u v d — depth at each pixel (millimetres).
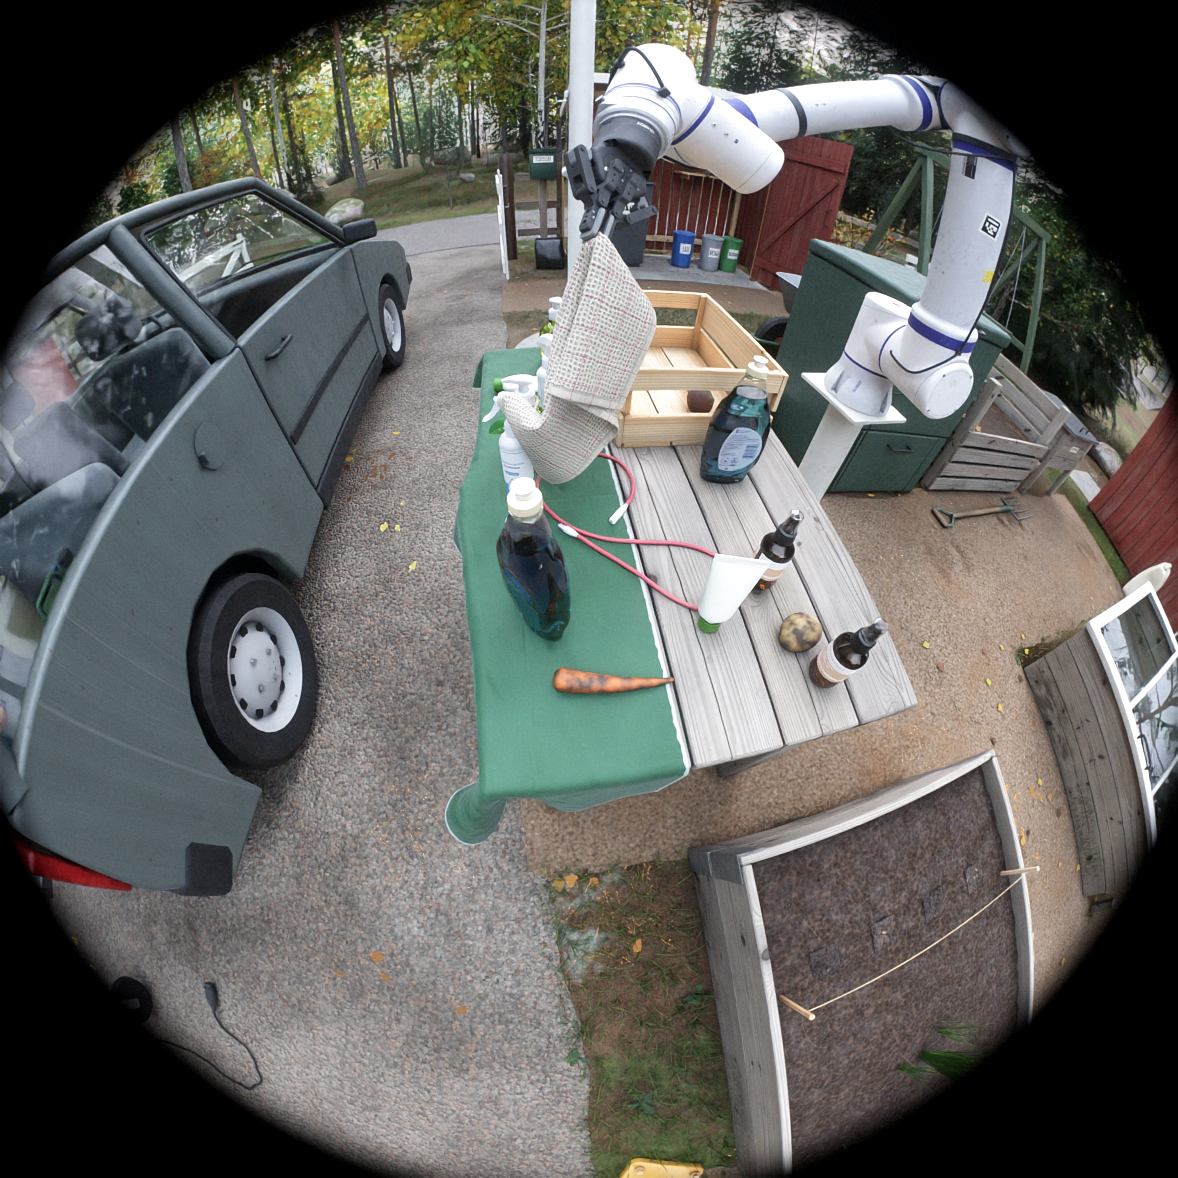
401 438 1976
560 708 481
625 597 566
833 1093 370
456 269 3743
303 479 1232
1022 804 976
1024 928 472
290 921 831
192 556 704
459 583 1498
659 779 451
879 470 1706
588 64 1003
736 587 456
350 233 1333
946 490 1924
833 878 675
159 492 597
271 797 1037
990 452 1636
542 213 3478
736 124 310
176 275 589
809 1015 434
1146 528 1431
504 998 784
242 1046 523
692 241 3581
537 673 505
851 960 565
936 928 567
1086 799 831
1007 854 619
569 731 466
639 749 454
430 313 2961
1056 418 1458
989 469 1755
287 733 1022
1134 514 1545
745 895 647
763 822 1061
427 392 2220
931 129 299
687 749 458
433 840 1024
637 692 493
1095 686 891
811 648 528
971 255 410
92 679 399
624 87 265
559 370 416
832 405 989
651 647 526
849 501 1801
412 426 2032
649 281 3457
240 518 891
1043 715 1157
